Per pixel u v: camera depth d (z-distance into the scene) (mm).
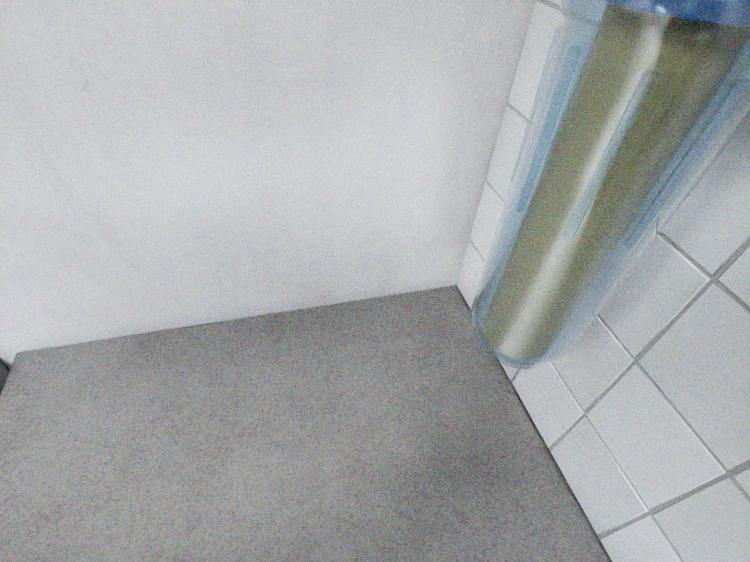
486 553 419
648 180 216
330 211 517
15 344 554
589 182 220
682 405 309
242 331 603
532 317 302
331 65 390
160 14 330
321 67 389
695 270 282
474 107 458
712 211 264
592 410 408
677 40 166
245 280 569
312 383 549
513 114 453
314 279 600
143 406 516
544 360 475
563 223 243
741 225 249
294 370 561
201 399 526
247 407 521
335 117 429
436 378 561
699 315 284
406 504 449
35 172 397
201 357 569
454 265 652
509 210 494
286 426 506
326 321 622
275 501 446
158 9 328
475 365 578
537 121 416
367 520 437
